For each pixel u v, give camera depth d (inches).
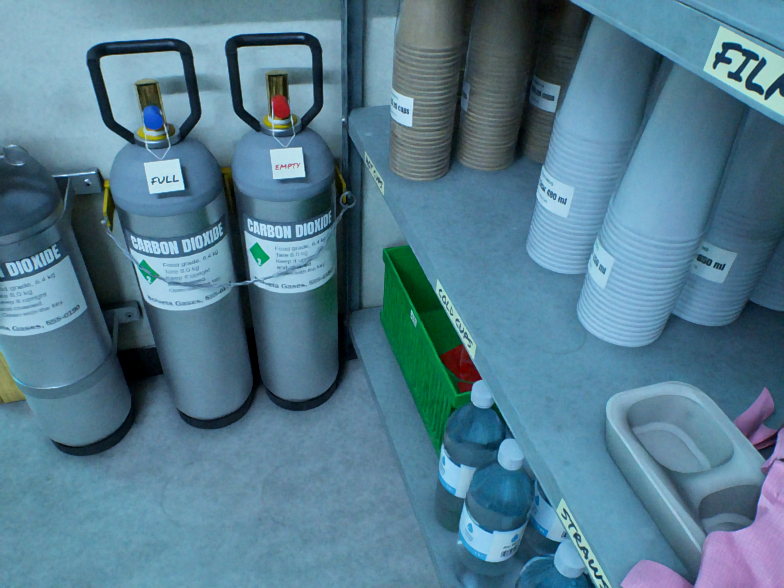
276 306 44.49
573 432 22.71
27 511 44.63
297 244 40.98
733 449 20.31
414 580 42.12
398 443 44.81
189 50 34.91
